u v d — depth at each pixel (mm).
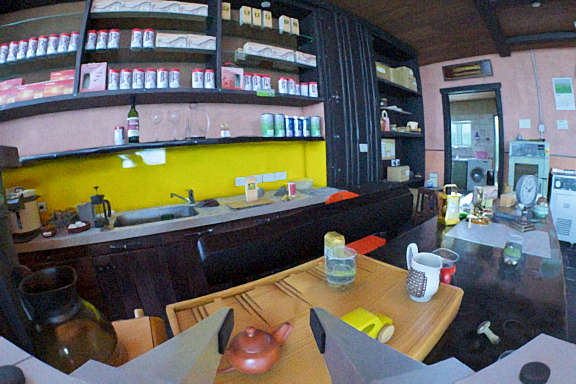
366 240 1689
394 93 2896
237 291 510
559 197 1505
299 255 770
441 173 3426
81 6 1098
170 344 64
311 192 1838
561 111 1567
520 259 523
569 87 1372
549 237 586
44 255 866
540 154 1688
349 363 56
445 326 341
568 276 1002
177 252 1286
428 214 2732
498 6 1182
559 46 1305
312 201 1746
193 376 52
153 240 1208
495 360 238
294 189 1791
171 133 1672
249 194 1600
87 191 1372
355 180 2239
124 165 1506
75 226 1028
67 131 1251
